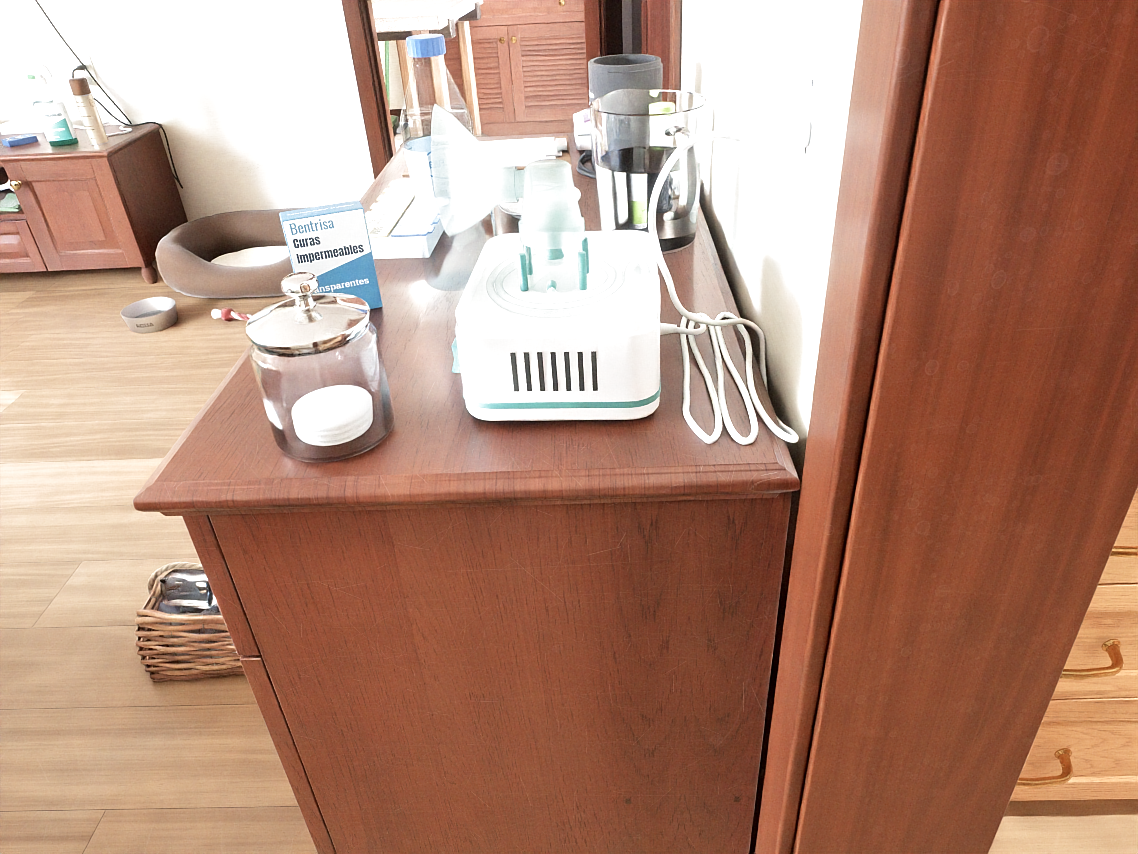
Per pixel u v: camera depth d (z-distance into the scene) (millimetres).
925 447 427
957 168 349
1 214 2896
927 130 340
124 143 2836
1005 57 325
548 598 601
